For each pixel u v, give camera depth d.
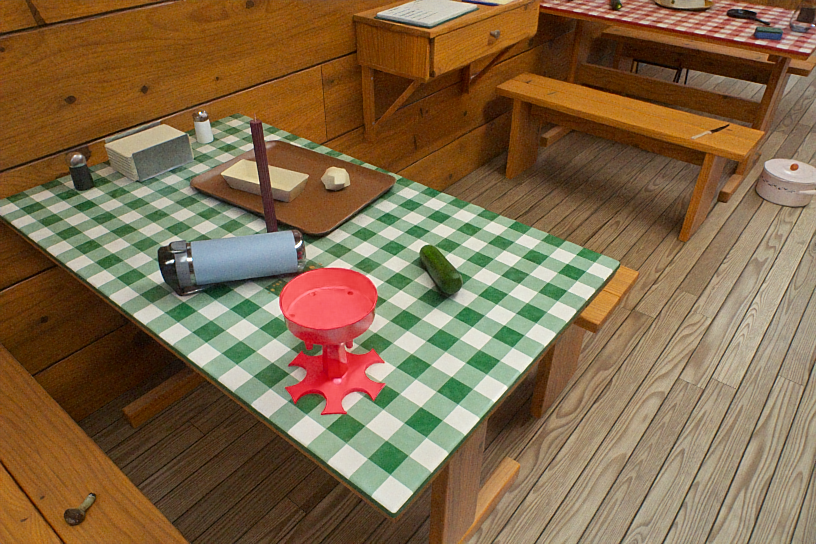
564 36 3.335
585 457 1.702
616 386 1.919
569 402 1.864
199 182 1.424
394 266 1.176
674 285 2.344
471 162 3.057
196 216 1.320
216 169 1.461
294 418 0.874
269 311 1.065
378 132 2.377
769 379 1.948
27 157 1.399
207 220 1.307
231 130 1.690
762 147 3.361
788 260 2.485
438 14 1.970
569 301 1.094
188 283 1.069
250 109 1.846
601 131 2.716
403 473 0.801
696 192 2.455
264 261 1.090
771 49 2.396
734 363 2.005
